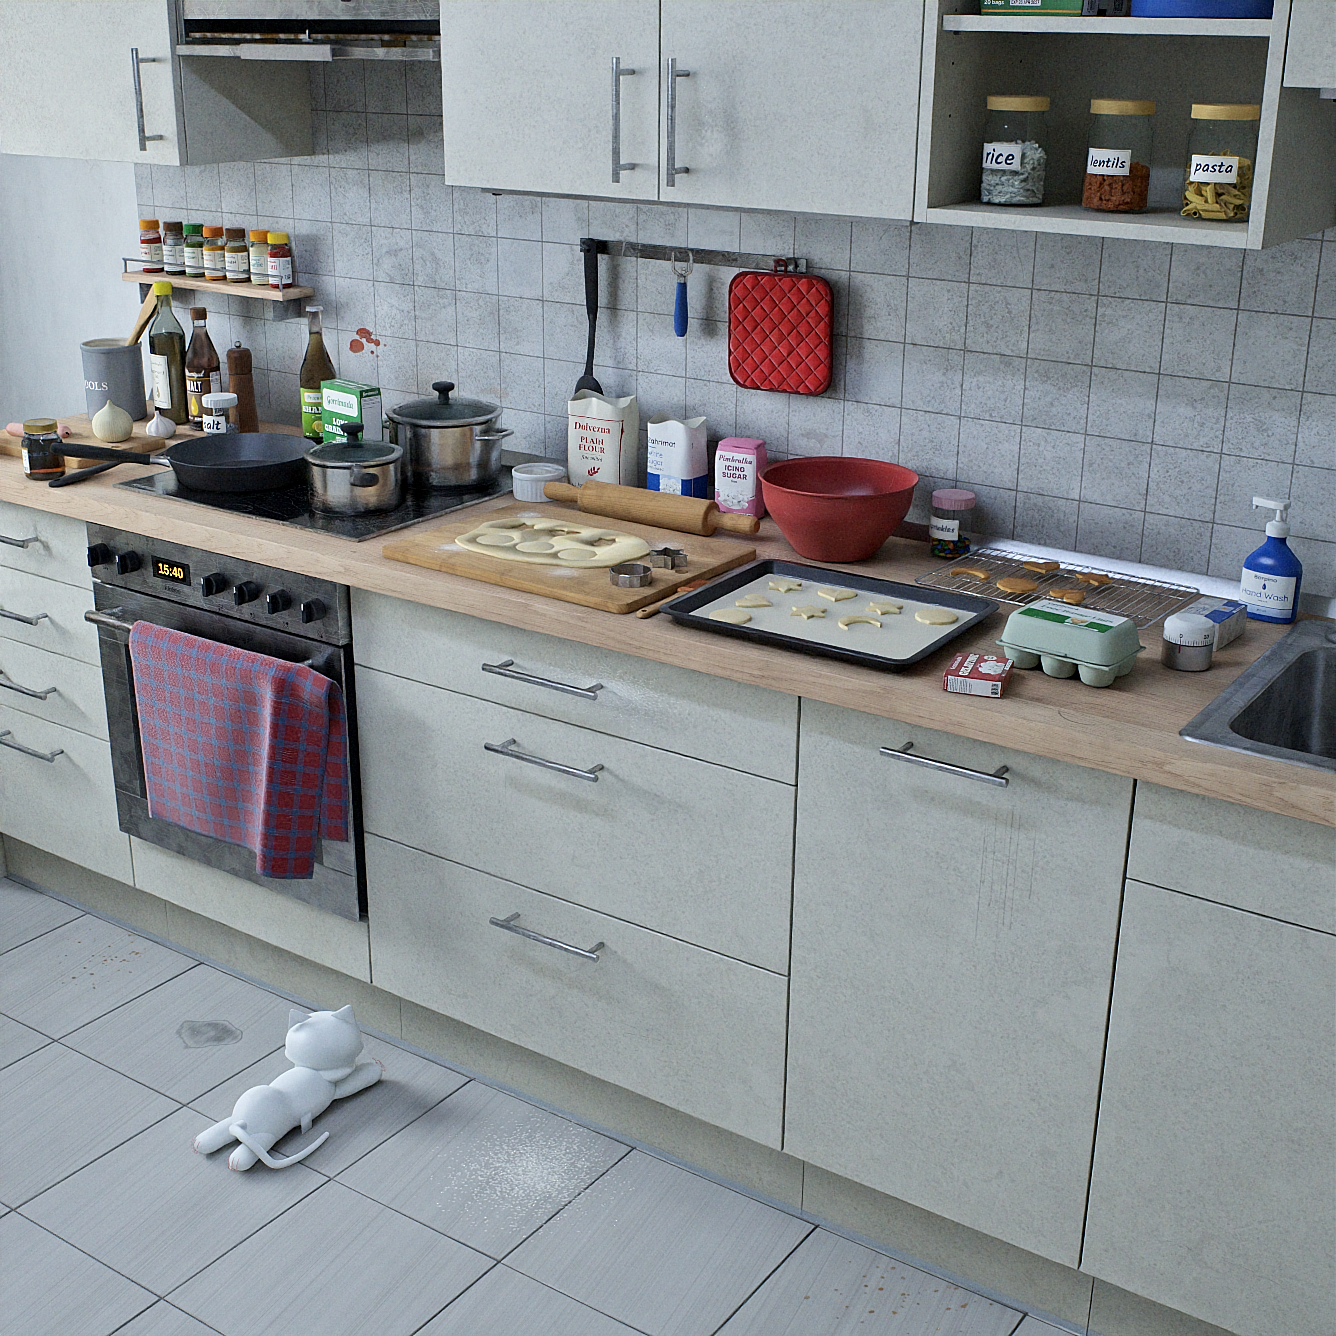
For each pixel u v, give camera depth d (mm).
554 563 2548
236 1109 2747
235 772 2838
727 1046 2516
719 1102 2556
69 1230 2569
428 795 2725
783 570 2551
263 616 2795
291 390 3464
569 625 2407
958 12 2209
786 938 2397
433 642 2624
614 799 2505
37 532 3116
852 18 2230
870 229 2653
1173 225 2090
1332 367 2325
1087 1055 2174
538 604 2431
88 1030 3077
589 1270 2498
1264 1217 2096
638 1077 2637
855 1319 2407
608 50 2451
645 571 2492
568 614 2403
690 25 2366
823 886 2335
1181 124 2328
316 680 2685
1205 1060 2082
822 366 2734
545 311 3049
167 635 2851
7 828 3452
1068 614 2188
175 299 3583
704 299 2857
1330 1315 2082
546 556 2574
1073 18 2083
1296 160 2069
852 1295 2453
